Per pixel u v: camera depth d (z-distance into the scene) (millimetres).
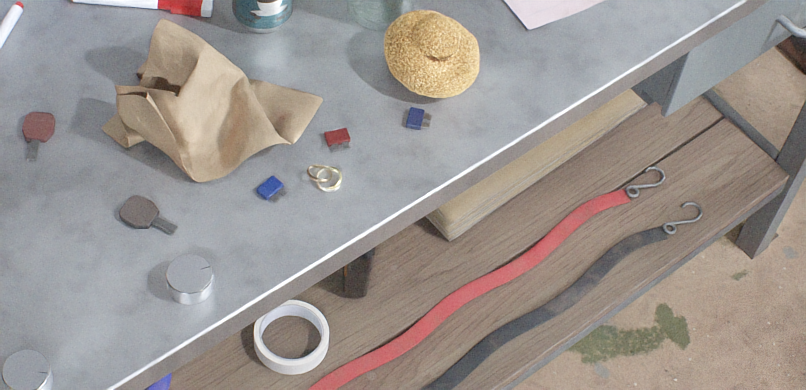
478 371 1704
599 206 1867
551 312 1760
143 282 1007
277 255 1032
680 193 1898
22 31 1139
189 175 1056
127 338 978
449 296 1760
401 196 1075
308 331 1715
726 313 2049
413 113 1118
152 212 1037
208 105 1073
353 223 1056
